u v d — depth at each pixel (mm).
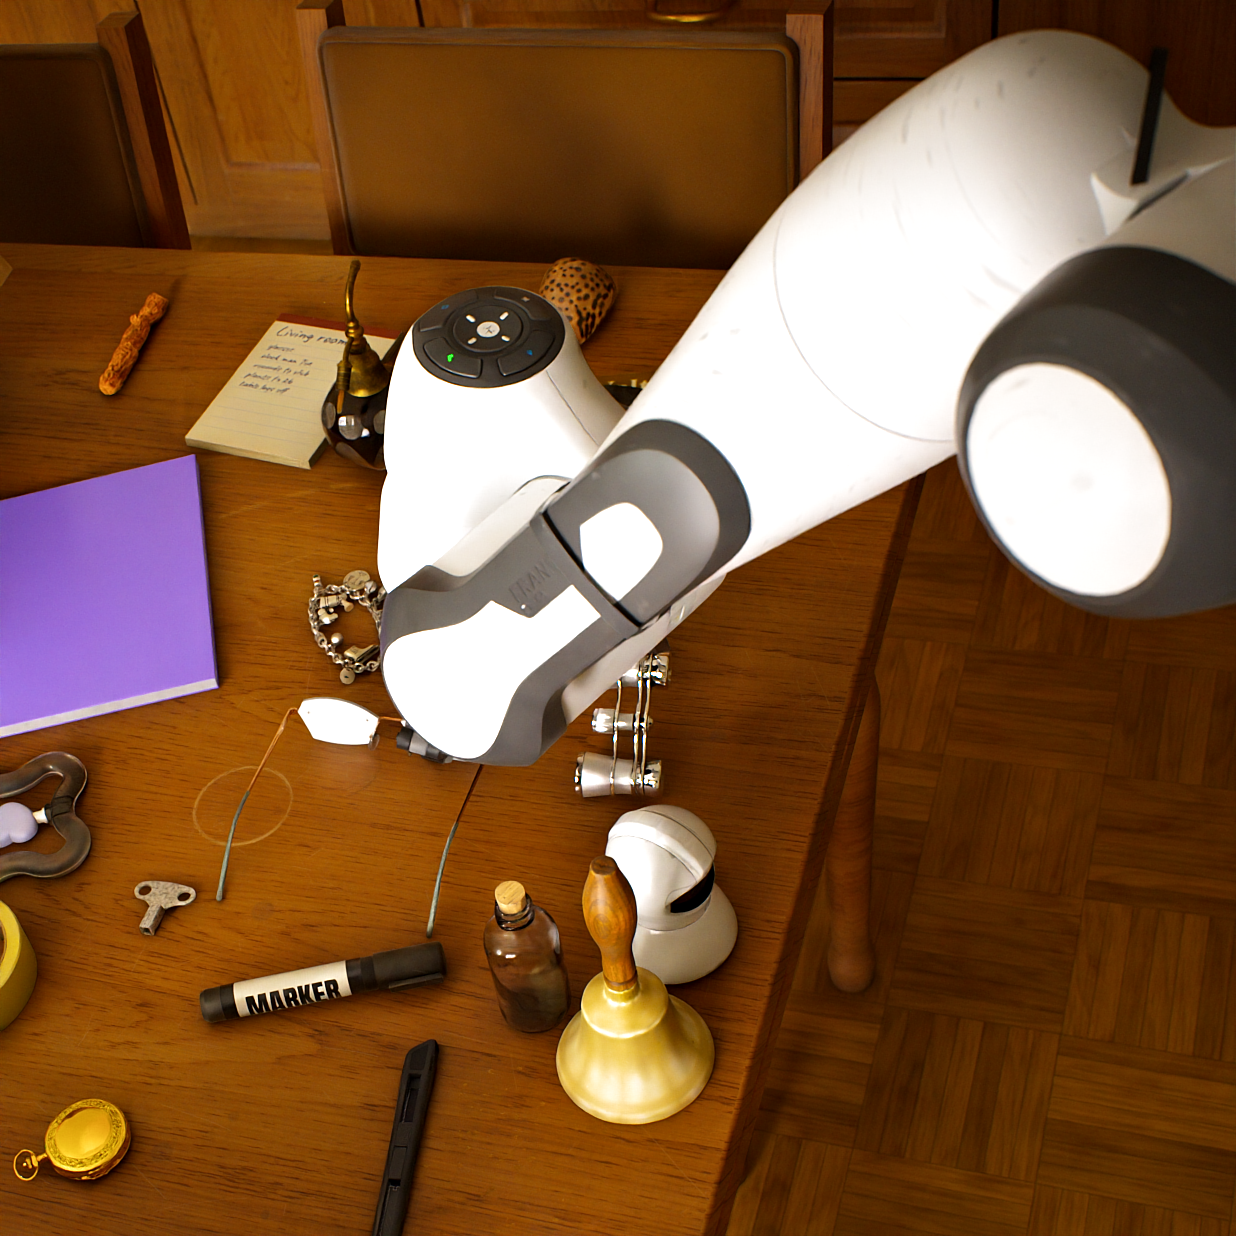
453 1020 1102
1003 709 2131
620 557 771
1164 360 518
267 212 2935
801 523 744
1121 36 2268
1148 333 520
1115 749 2069
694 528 740
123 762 1278
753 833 1142
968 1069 1870
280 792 1235
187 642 1321
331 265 1578
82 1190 1081
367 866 1183
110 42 1619
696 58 1455
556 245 1604
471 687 874
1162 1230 1734
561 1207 1016
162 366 1538
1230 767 2026
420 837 1189
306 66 1597
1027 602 2220
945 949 1958
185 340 1553
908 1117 1851
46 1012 1163
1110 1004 1883
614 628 793
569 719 909
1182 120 620
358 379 1356
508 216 1603
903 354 657
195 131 2803
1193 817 1997
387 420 958
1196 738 2057
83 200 1713
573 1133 1042
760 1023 1062
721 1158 1016
